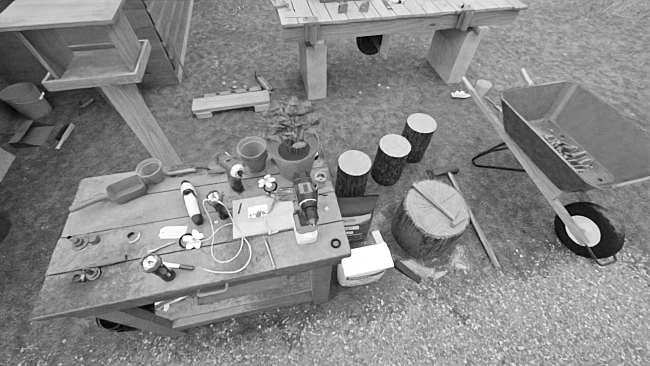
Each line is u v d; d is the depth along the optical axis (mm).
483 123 2691
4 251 1829
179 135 2506
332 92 2937
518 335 1596
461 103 2865
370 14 2276
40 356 1488
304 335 1574
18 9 956
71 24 915
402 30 2421
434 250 1731
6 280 1719
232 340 1551
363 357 1516
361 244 1912
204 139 2483
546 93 2005
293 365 1488
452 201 1738
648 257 1899
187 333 1558
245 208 1076
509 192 2203
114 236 1000
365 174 1853
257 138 1142
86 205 1019
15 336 1541
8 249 1838
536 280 1788
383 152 1960
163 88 2917
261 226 1031
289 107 901
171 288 896
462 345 1560
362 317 1636
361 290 1728
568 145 1832
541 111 2076
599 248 1707
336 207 1093
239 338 1558
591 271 1832
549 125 2066
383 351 1535
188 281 911
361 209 1599
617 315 1672
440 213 1684
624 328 1630
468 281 1775
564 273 1820
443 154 2434
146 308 1640
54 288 888
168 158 1593
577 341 1584
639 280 1802
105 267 932
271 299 1480
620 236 1620
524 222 2040
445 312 1662
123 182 1093
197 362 1487
